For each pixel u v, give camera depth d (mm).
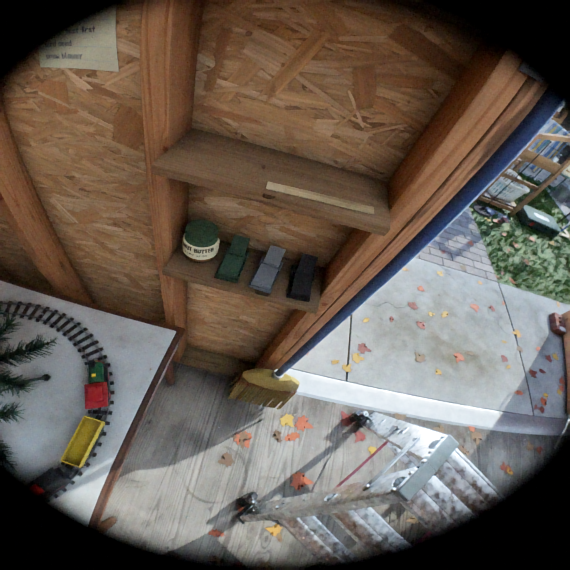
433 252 2314
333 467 1193
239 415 1263
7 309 742
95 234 768
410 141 421
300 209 402
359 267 552
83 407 643
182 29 300
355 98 386
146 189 601
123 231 735
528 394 1625
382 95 375
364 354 1591
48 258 800
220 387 1325
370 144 438
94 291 1074
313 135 444
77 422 619
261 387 1141
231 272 607
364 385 1480
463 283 2151
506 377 1677
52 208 709
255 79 388
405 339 1710
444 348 1725
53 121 493
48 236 768
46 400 632
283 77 380
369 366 1550
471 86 295
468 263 2327
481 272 2291
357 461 1226
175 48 309
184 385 1297
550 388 1685
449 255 2337
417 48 317
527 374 1723
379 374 1531
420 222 439
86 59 388
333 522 1044
